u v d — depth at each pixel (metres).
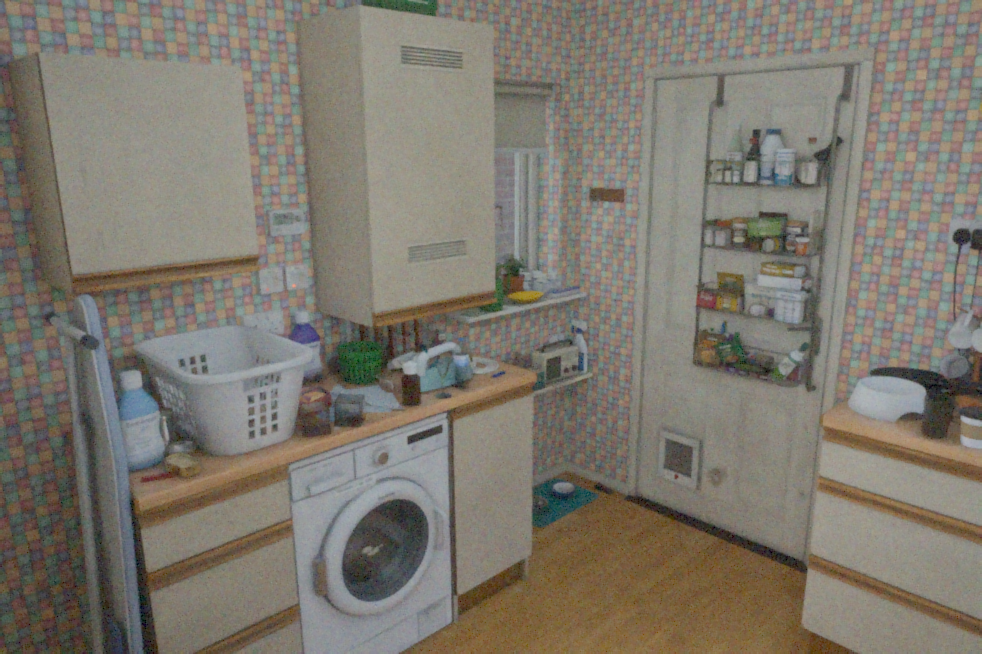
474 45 2.477
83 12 1.975
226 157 2.005
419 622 2.526
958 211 2.389
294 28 2.407
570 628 2.632
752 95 2.819
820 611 2.377
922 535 2.102
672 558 3.075
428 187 2.446
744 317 3.012
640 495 3.585
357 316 2.457
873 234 2.591
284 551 2.058
